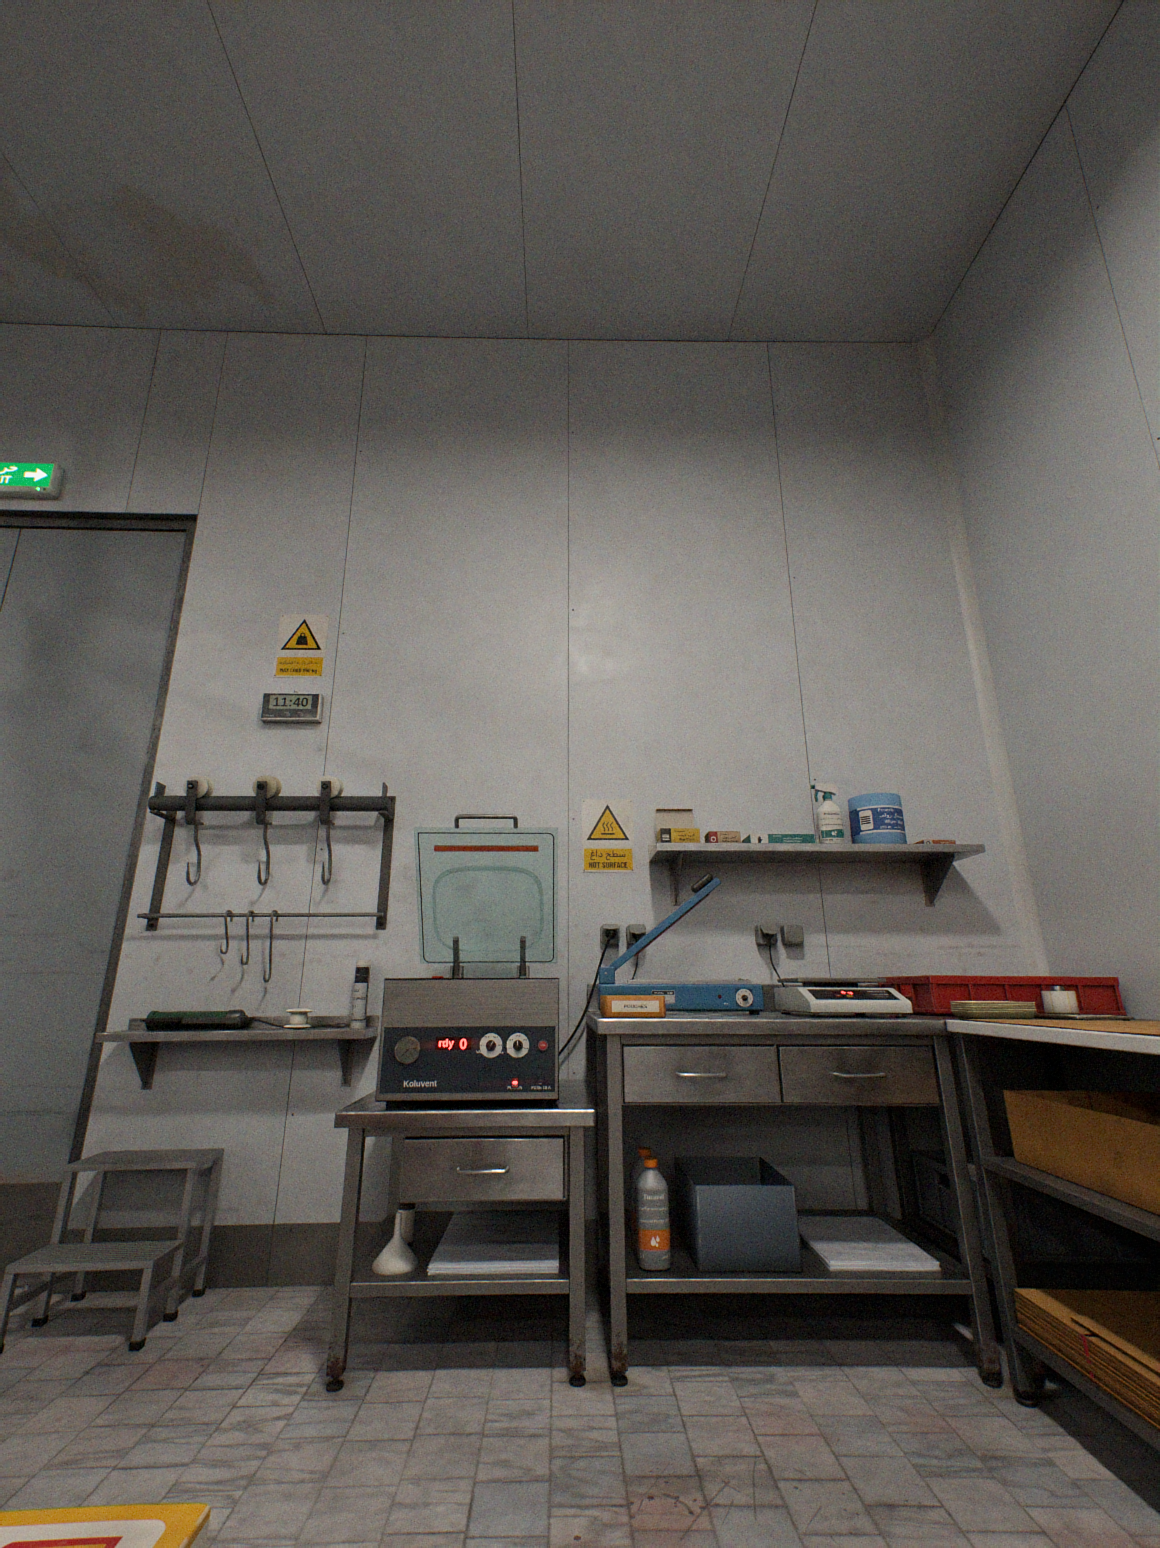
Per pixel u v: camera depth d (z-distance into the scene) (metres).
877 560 3.316
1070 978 2.352
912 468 3.468
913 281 3.384
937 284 3.400
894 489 3.431
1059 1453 1.595
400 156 2.882
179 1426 1.685
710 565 3.293
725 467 3.452
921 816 2.964
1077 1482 1.506
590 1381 1.846
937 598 3.263
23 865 2.894
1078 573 2.603
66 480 3.354
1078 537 2.606
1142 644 2.322
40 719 3.074
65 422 3.446
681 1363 1.934
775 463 3.463
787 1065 2.037
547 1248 2.054
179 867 2.845
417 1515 1.394
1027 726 2.870
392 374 3.573
